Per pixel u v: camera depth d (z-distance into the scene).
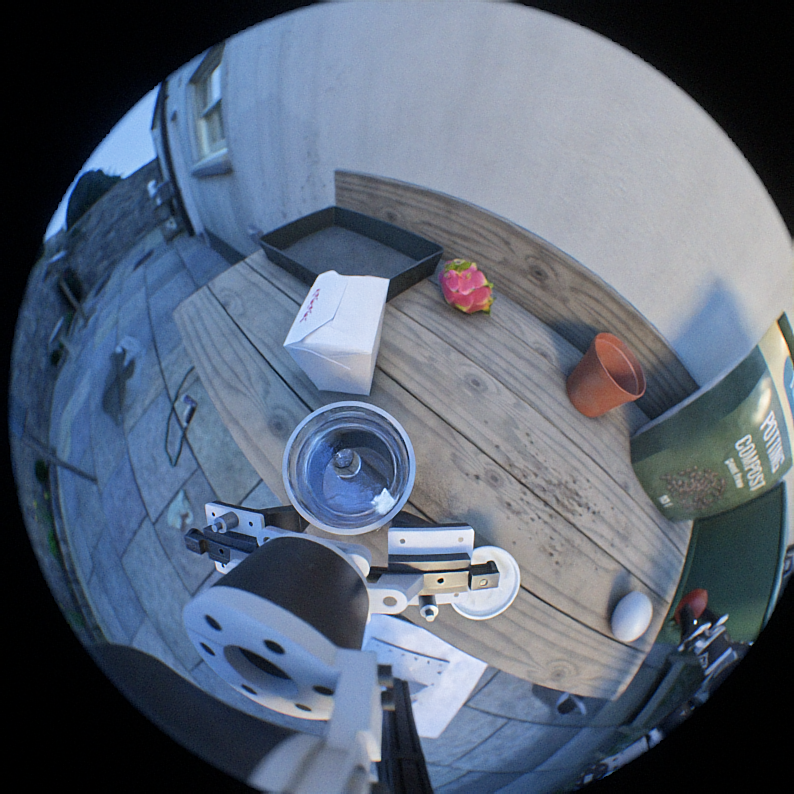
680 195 0.112
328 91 0.239
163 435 0.995
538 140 0.202
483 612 0.185
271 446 0.269
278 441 0.274
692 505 0.215
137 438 0.936
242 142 0.477
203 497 0.915
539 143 0.205
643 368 0.324
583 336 0.384
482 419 0.319
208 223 1.467
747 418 0.105
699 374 0.246
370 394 0.317
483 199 0.344
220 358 0.314
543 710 0.532
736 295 0.118
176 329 1.342
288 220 0.741
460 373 0.347
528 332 0.407
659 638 0.236
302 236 0.474
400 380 0.331
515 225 0.330
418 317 0.387
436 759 0.353
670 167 0.091
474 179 0.321
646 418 0.364
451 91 0.186
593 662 0.166
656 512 0.278
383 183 0.405
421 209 0.412
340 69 0.173
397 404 0.315
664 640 0.222
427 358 0.352
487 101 0.181
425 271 0.413
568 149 0.186
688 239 0.147
